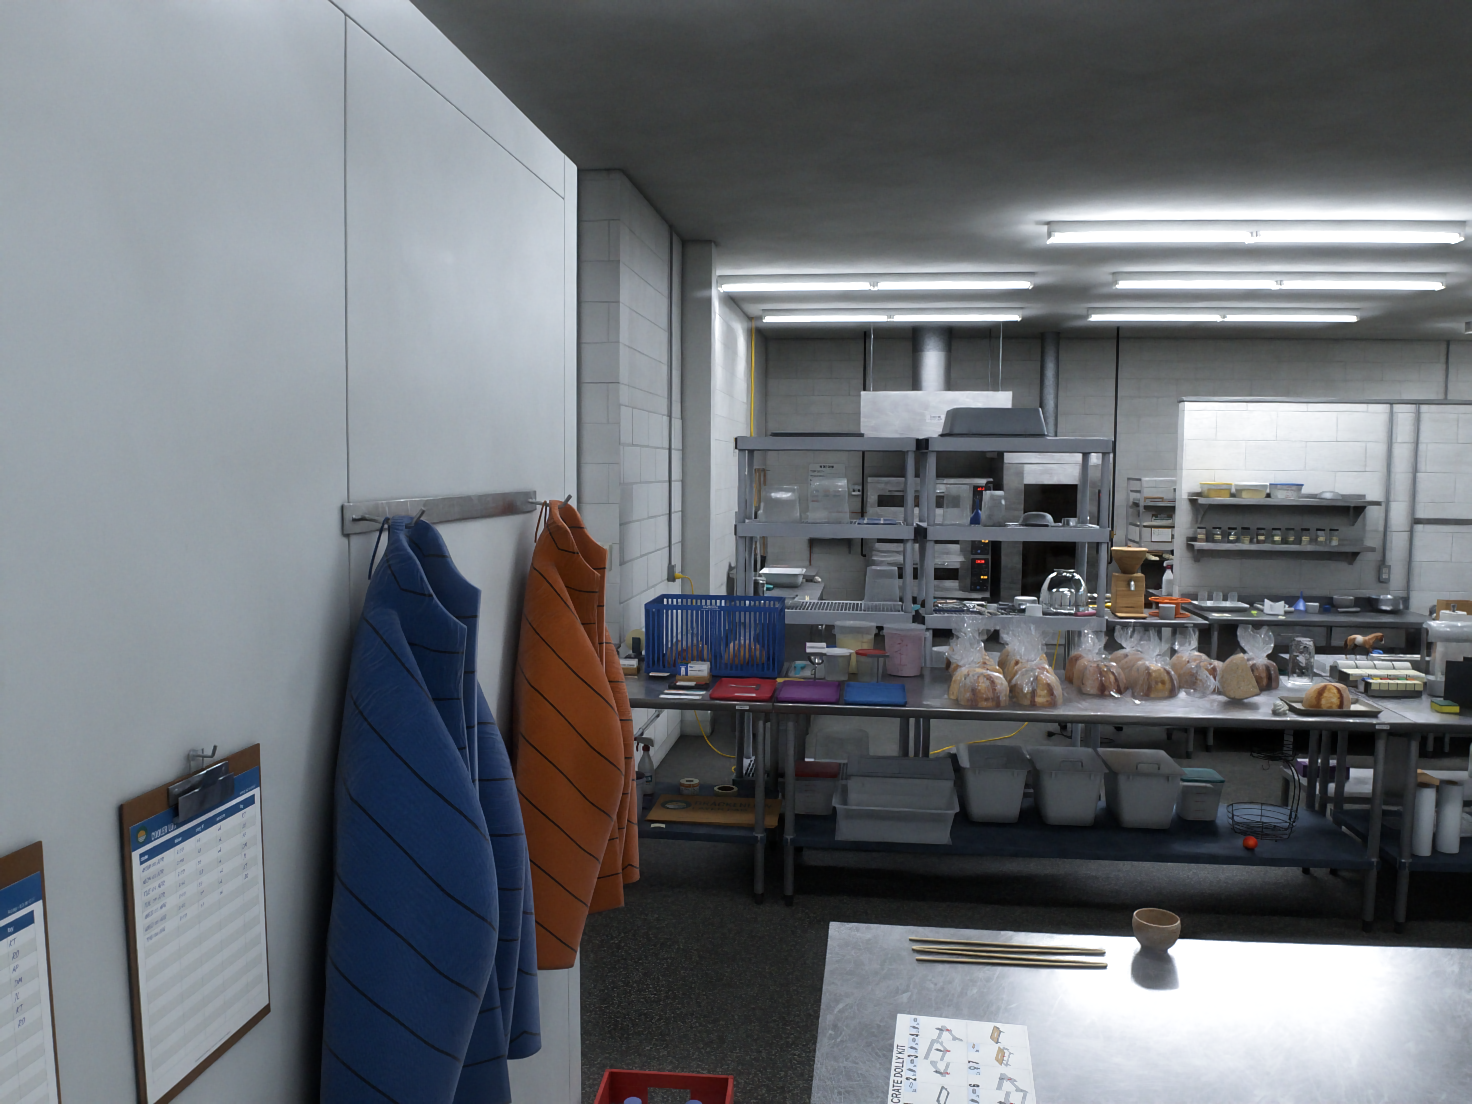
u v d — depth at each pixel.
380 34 1.459
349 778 1.314
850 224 6.567
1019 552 11.178
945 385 11.202
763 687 4.590
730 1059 3.295
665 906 4.467
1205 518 7.411
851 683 4.616
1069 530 5.242
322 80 1.307
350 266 1.395
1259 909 4.420
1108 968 1.996
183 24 1.034
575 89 4.211
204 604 1.100
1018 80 4.056
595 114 4.518
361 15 1.402
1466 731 3.955
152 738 1.019
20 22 0.828
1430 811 4.161
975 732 7.467
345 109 1.370
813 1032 3.460
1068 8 3.394
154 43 0.993
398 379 1.547
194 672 1.084
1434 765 6.582
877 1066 1.665
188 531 1.071
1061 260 7.600
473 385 1.839
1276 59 3.762
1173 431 12.009
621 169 5.373
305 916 1.307
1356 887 4.639
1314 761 4.764
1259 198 5.732
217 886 1.112
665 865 4.932
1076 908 4.453
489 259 1.900
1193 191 5.627
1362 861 4.147
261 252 1.189
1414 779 4.103
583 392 5.478
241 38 1.133
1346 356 11.700
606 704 2.025
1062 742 7.195
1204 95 4.161
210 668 1.111
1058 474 11.067
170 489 1.041
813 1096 1.583
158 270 1.014
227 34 1.108
